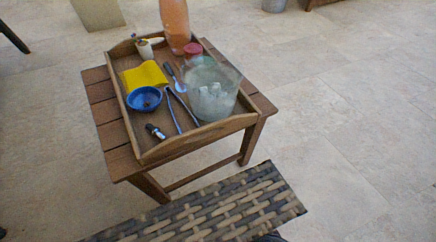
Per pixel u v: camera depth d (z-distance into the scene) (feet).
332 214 2.551
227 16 5.641
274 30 5.196
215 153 3.069
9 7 5.971
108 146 1.509
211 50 2.242
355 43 4.841
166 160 1.467
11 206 2.609
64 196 2.685
